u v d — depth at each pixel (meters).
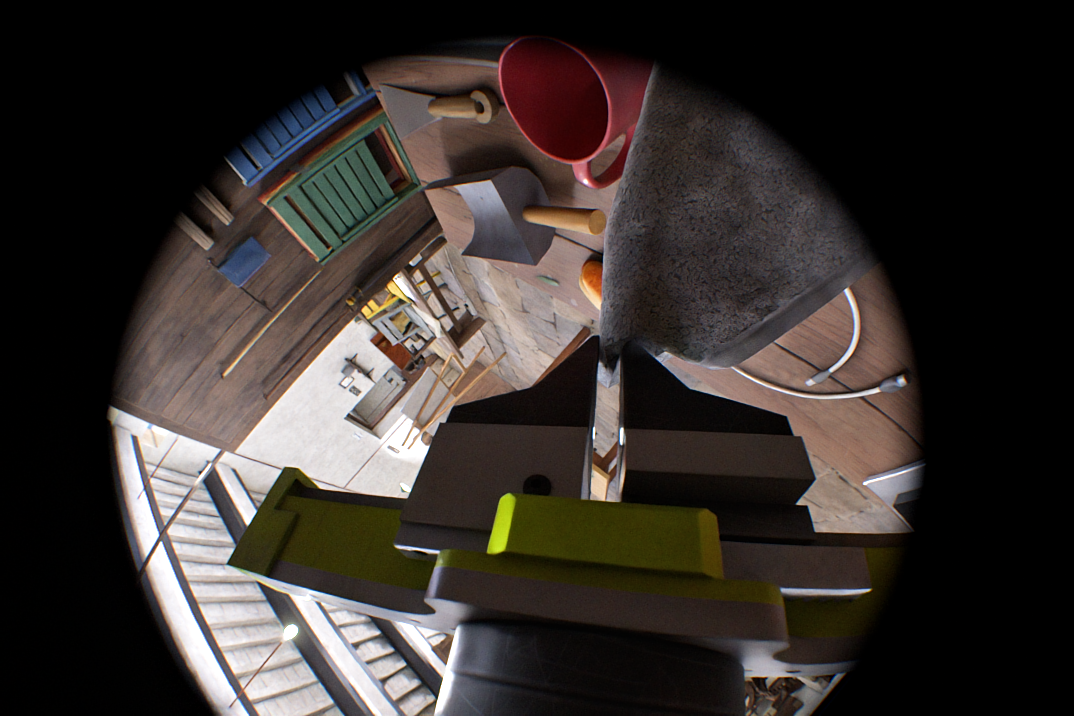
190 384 1.768
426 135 0.423
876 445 0.315
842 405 0.317
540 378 2.279
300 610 3.800
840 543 0.068
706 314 0.103
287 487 0.098
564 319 2.454
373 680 3.689
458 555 0.056
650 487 0.076
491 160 0.390
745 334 0.102
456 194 0.503
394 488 9.019
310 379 5.357
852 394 0.290
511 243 0.468
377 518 0.088
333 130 1.541
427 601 0.055
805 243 0.101
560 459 0.076
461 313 4.037
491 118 0.310
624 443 0.080
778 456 0.068
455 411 0.095
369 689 3.486
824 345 0.284
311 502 0.095
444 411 4.007
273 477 5.880
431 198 0.560
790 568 0.056
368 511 0.090
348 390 6.059
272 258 1.736
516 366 4.237
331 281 2.078
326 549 0.084
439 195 0.535
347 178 1.593
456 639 0.062
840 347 0.272
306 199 1.533
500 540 0.055
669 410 0.083
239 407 2.087
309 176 1.459
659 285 0.105
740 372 0.389
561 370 0.108
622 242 0.112
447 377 7.791
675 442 0.074
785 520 0.069
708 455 0.071
